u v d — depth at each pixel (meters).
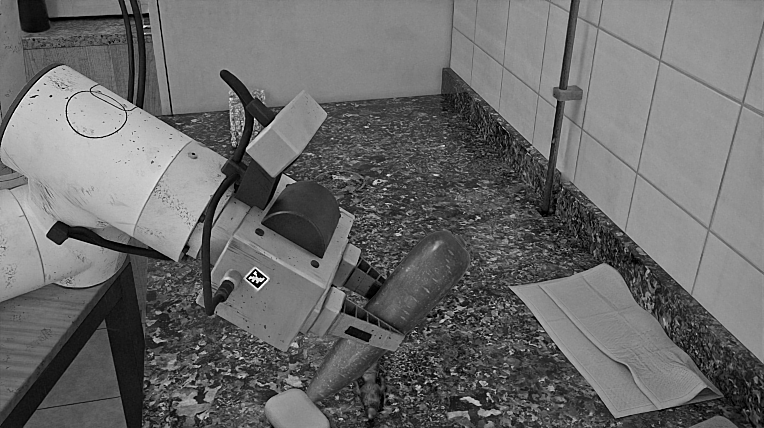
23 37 1.949
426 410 0.792
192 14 1.438
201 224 0.488
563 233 1.122
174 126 1.464
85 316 1.005
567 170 1.149
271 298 0.471
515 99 1.308
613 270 1.003
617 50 0.978
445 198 1.215
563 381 0.835
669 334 0.902
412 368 0.851
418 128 1.473
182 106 1.520
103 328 2.340
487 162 1.339
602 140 1.039
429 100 1.611
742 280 0.793
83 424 1.982
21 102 0.467
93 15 2.098
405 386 0.824
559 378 0.839
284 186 0.545
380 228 1.127
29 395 0.889
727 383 0.807
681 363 0.850
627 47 0.955
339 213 0.535
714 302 0.842
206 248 0.434
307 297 0.467
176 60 1.472
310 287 0.464
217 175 0.490
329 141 1.411
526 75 1.254
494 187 1.252
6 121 0.467
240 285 0.470
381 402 0.802
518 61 1.279
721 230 0.817
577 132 1.105
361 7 1.513
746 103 0.759
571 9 1.021
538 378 0.839
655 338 0.898
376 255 1.060
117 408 2.036
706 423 0.740
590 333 0.907
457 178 1.280
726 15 0.773
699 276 0.863
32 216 0.534
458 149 1.387
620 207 1.012
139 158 0.476
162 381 0.826
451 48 1.613
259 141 0.444
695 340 0.854
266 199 0.495
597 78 1.034
